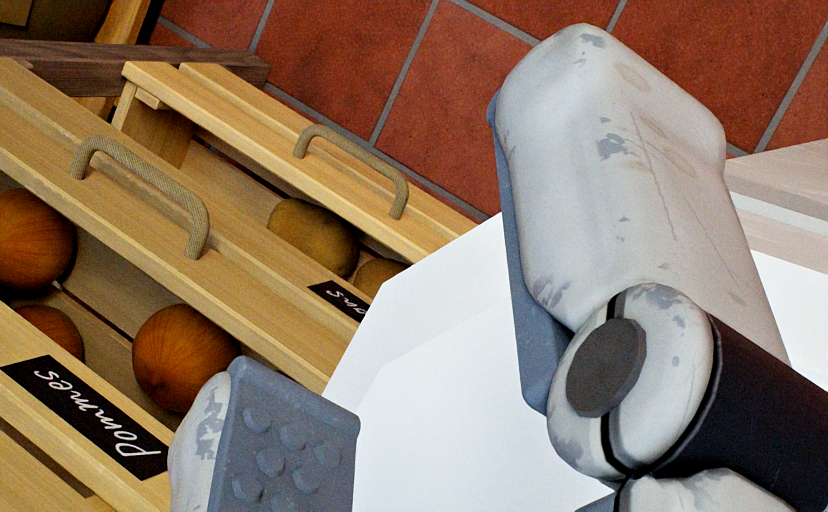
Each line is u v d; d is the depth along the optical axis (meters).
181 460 0.122
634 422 0.068
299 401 0.127
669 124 0.097
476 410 0.237
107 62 1.051
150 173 0.767
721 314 0.077
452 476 0.241
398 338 0.245
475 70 1.169
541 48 0.102
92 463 0.537
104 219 0.760
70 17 1.219
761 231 0.243
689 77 1.081
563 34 0.101
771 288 0.217
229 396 0.123
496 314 0.232
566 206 0.087
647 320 0.072
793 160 0.399
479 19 1.161
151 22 1.331
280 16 1.259
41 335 0.610
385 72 1.213
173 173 0.877
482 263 0.239
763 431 0.070
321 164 1.038
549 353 0.080
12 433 0.620
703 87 1.076
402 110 1.208
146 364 0.829
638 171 0.086
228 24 1.288
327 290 0.807
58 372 0.585
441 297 0.243
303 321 0.751
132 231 0.762
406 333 0.245
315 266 0.836
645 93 0.097
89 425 0.558
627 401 0.070
